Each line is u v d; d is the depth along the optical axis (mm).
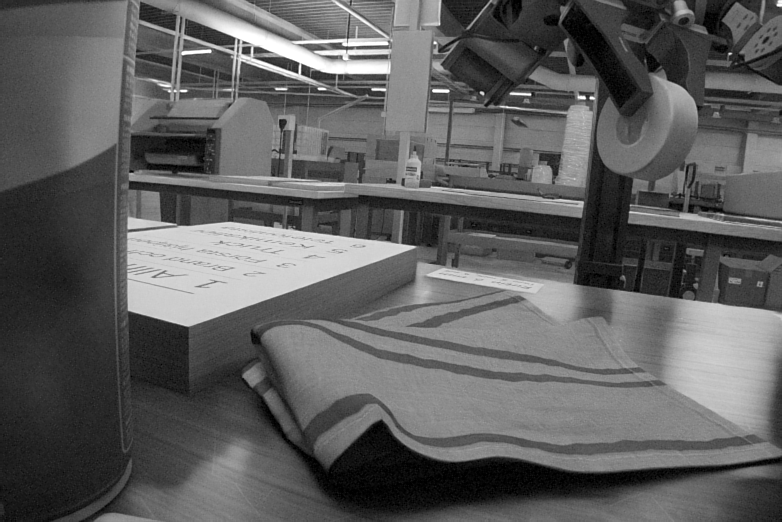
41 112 100
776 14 522
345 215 4840
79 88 106
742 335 351
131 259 313
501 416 188
